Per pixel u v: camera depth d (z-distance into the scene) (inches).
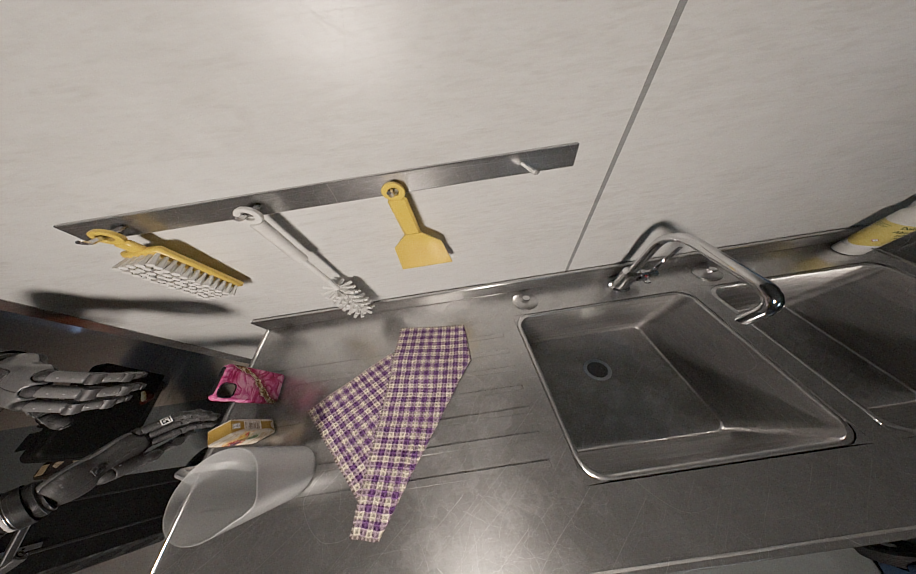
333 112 10.73
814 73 11.96
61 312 20.57
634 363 29.44
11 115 9.43
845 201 21.57
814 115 13.92
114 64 8.62
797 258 25.86
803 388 17.37
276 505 15.99
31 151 10.52
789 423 18.58
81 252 15.48
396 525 14.70
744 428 21.86
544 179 15.30
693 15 9.52
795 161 16.74
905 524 12.53
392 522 14.81
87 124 9.97
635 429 24.71
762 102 12.87
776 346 19.63
